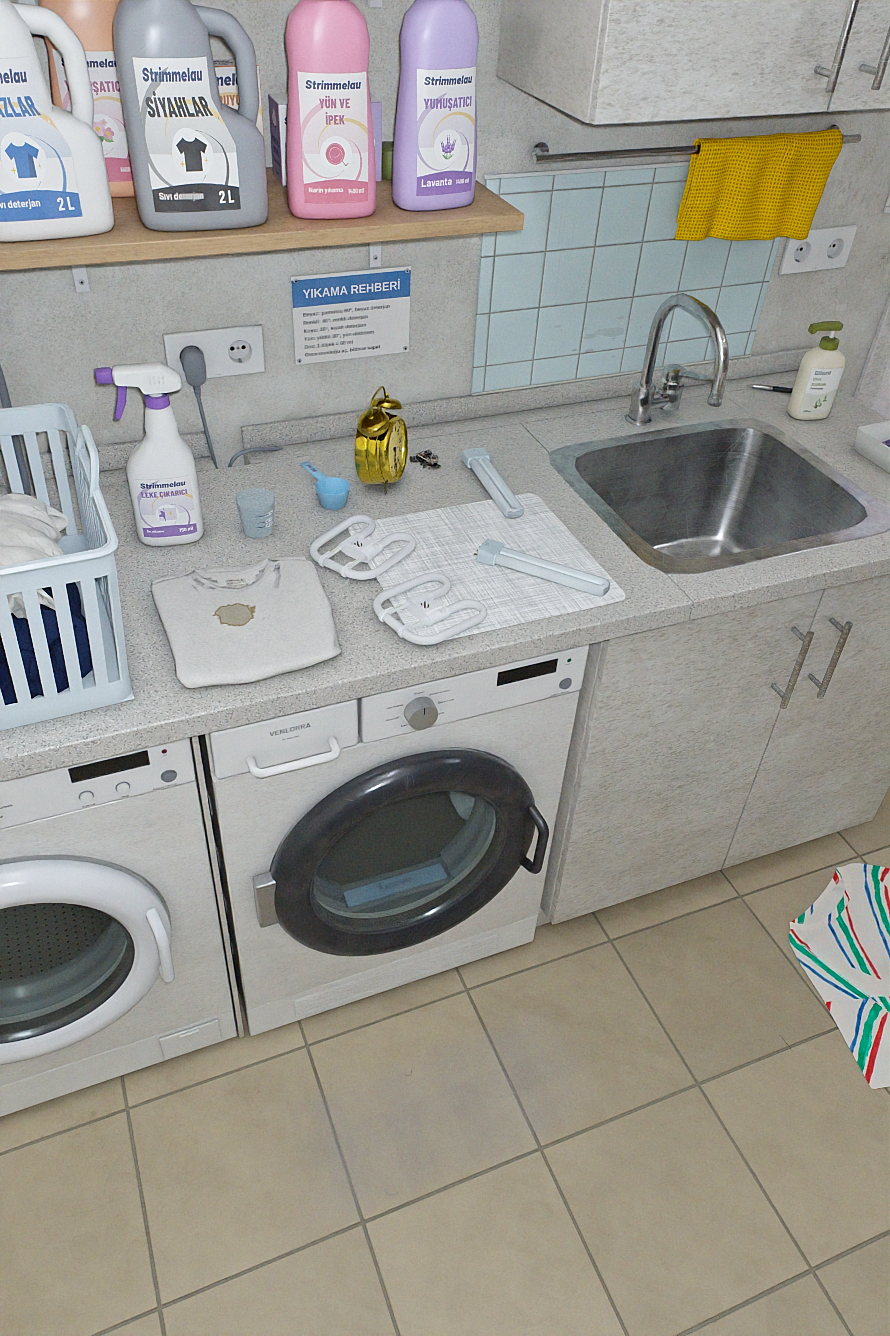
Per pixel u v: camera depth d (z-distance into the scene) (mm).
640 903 2177
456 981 2010
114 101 1292
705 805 1947
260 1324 1548
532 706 1589
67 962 1664
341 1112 1798
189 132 1202
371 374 1804
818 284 2069
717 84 1381
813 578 1582
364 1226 1661
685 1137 1796
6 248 1198
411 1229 1659
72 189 1199
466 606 1450
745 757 1893
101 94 1283
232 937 1765
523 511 1655
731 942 2113
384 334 1760
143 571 1496
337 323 1714
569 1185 1724
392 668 1355
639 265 1868
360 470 1656
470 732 1571
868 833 2364
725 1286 1619
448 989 1996
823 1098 1865
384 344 1772
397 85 1523
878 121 1885
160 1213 1659
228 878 1568
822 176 1831
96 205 1225
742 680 1731
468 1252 1637
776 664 1740
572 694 1609
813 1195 1733
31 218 1199
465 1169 1735
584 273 1834
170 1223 1648
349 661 1361
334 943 1711
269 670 1314
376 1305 1574
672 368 1906
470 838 1825
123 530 1576
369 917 1799
